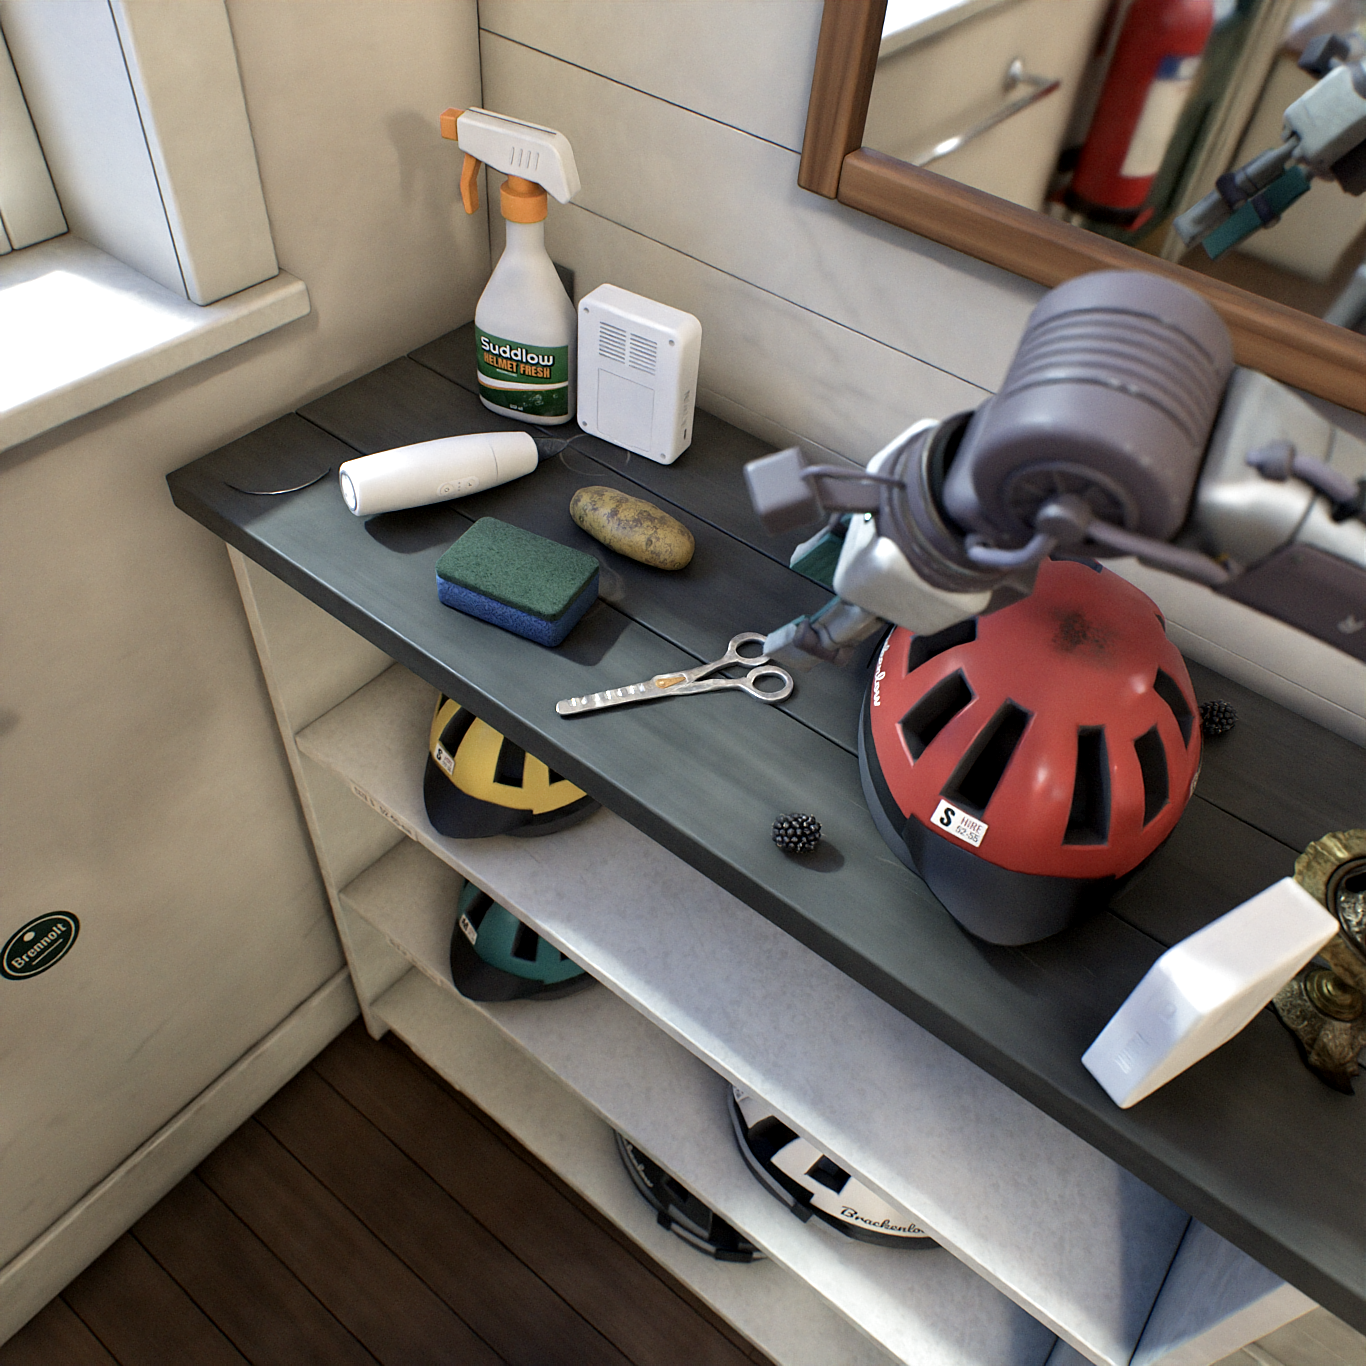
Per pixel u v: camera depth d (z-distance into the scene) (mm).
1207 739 741
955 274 759
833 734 715
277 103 785
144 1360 1259
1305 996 599
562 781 969
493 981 1158
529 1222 1392
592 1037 1168
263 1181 1398
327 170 844
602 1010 1189
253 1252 1343
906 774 628
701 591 795
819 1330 1249
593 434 904
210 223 772
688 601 786
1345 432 663
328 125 826
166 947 1156
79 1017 1102
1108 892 616
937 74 680
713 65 783
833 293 827
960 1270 1046
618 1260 1372
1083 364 342
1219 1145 556
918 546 430
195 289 791
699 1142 1104
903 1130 851
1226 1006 488
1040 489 357
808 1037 895
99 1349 1263
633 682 730
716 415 968
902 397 841
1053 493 355
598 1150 1360
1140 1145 553
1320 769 731
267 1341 1282
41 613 838
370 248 914
